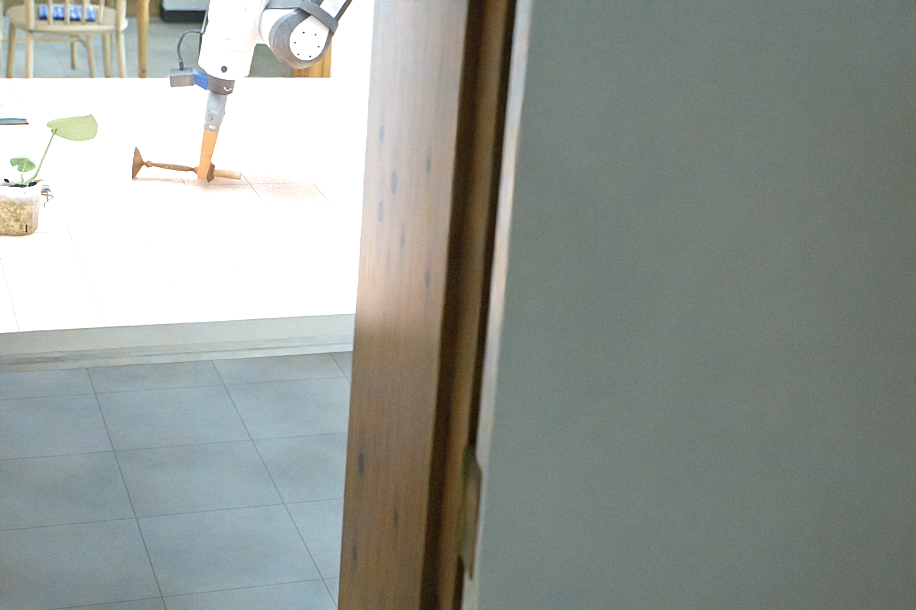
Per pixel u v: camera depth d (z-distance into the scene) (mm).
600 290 1095
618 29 1030
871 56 1066
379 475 1408
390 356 1360
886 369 1156
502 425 1121
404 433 1333
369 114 1383
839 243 1112
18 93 3327
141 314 2234
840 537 1202
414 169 1275
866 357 1149
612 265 1090
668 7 1030
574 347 1108
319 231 2637
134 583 2963
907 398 1167
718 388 1138
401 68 1294
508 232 1071
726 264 1104
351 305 2330
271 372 3920
